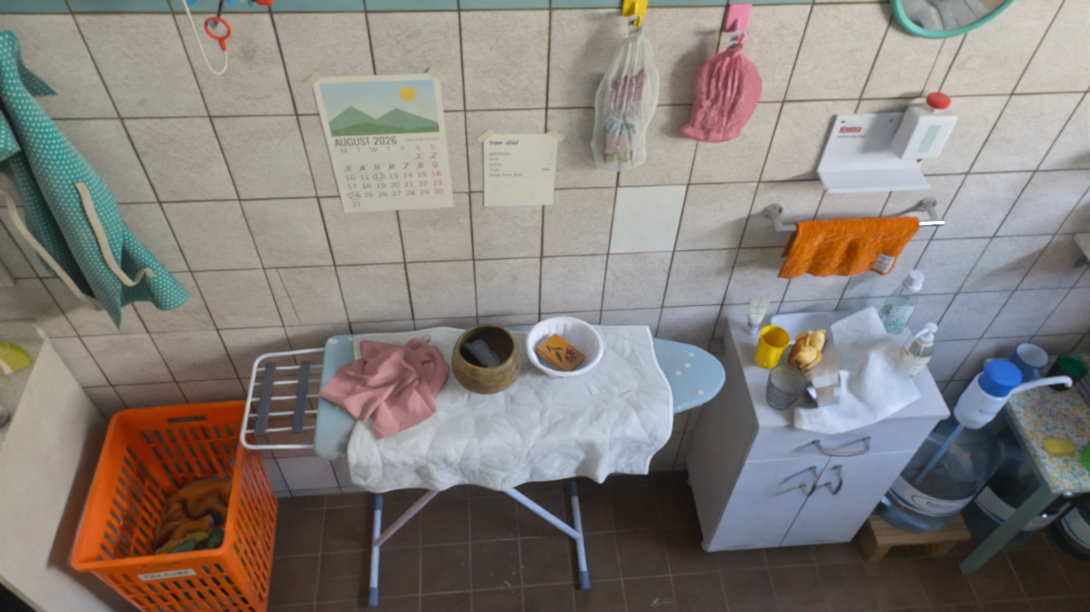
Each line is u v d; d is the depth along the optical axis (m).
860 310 2.140
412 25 1.406
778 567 2.532
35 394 1.868
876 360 1.963
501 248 1.844
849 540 2.489
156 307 1.803
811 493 2.111
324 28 1.396
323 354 2.079
